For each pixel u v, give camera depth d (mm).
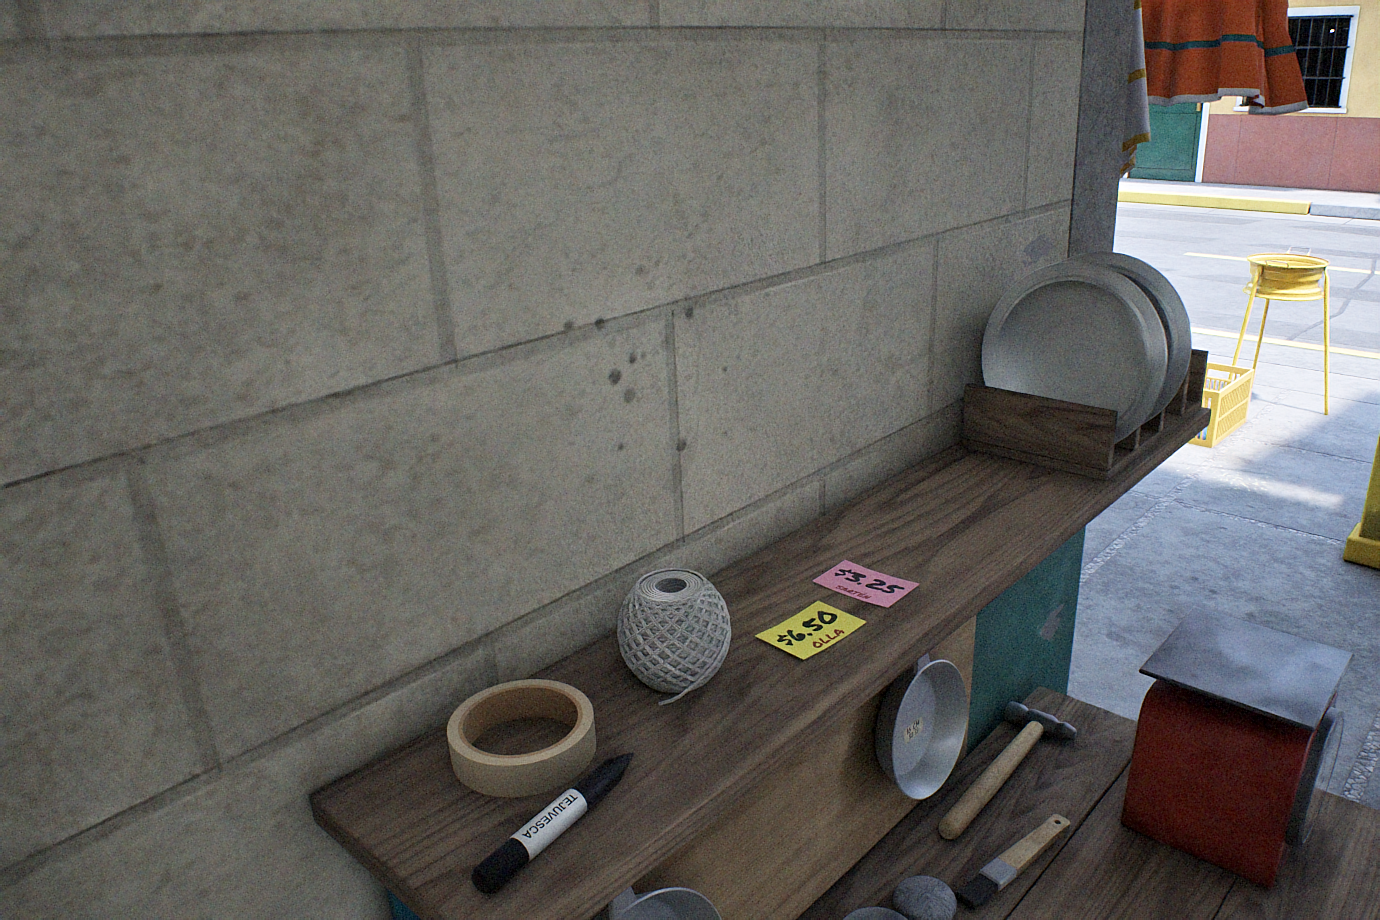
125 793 553
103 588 523
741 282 847
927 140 1010
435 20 592
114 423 510
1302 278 4979
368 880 693
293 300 567
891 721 1104
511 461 708
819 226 909
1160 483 4453
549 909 540
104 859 552
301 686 623
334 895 674
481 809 617
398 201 601
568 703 688
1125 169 1924
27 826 517
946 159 1044
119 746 546
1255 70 2174
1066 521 966
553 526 750
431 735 690
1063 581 1558
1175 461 4685
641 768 649
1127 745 1397
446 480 671
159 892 580
